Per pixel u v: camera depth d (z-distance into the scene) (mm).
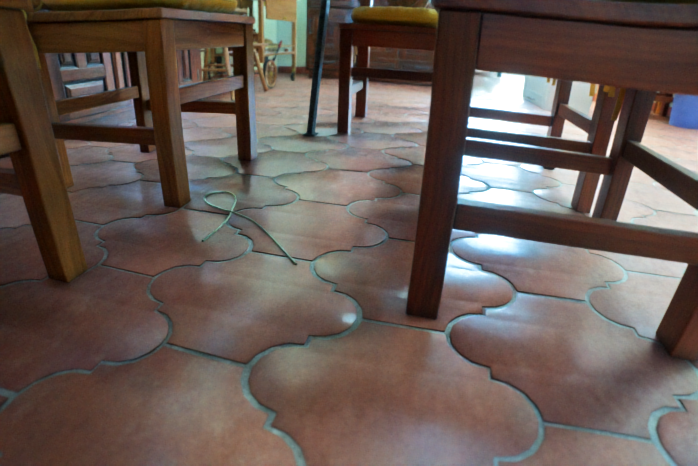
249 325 582
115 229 839
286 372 502
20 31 505
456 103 474
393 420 440
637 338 569
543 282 712
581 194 1008
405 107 2461
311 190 1091
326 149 1480
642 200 1146
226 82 1102
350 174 1225
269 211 955
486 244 843
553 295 676
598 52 415
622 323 604
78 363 487
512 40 435
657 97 2782
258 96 2699
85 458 372
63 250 628
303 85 3346
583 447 404
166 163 907
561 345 557
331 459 393
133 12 769
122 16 778
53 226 603
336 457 395
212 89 1036
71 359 492
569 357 534
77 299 609
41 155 565
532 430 426
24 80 521
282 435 420
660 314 625
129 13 772
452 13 434
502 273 738
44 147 568
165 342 541
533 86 3157
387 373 507
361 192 1091
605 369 511
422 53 3596
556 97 1297
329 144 1546
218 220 900
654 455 395
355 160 1363
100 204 959
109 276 674
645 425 429
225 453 392
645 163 695
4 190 613
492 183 1210
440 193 526
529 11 409
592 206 1076
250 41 1178
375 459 394
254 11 3695
